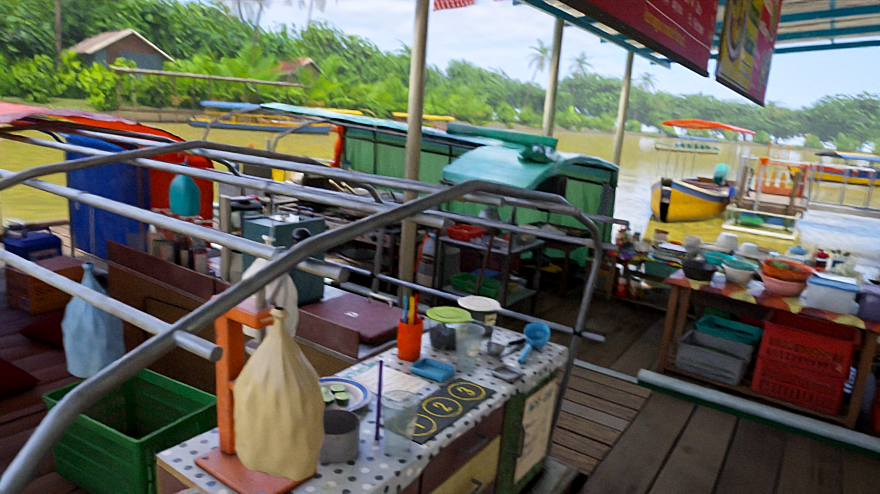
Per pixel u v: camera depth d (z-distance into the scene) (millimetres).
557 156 3766
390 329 2098
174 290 2466
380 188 6267
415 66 3418
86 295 775
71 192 1225
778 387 2995
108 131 2359
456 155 5596
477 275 3949
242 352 1191
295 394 864
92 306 1226
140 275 2613
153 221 1044
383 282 4493
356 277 4563
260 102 46141
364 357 1932
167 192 3515
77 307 1235
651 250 4471
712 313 4070
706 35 2195
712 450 2445
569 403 2776
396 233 4001
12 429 2182
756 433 2608
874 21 5932
